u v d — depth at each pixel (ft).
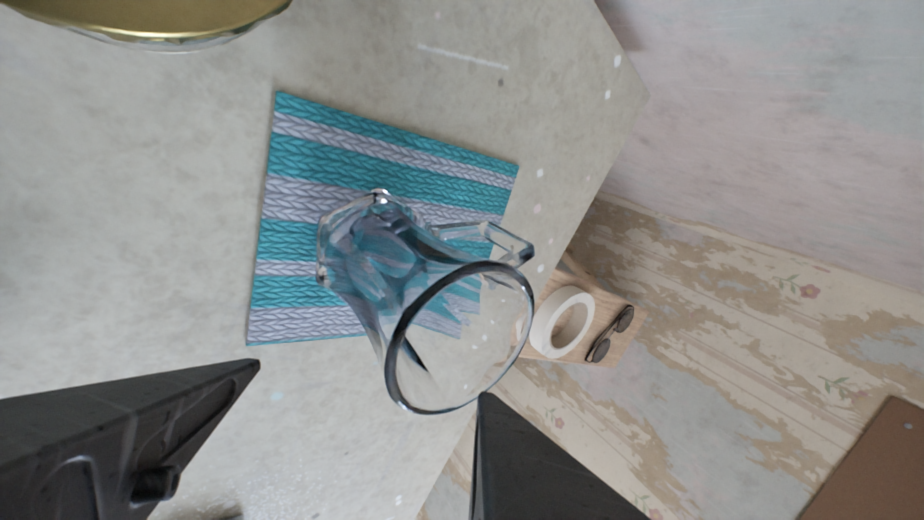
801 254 2.005
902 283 1.689
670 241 2.795
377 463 0.996
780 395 2.157
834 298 2.099
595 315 2.088
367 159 0.623
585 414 2.924
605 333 2.229
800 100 0.899
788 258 2.194
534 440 0.236
